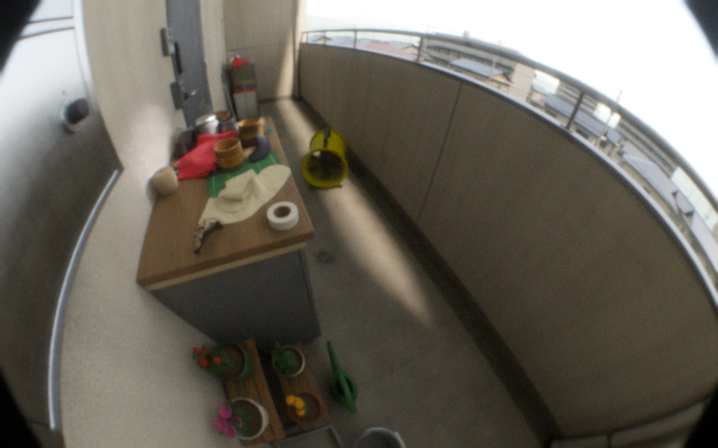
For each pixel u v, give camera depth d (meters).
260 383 0.577
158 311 0.393
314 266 1.407
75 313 0.138
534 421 0.738
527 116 0.675
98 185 0.142
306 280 0.631
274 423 0.493
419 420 0.820
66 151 0.086
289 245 0.489
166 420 0.229
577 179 0.563
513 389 0.902
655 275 0.309
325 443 0.711
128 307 0.283
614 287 0.466
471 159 1.013
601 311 0.515
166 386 0.293
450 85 0.966
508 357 1.002
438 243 1.431
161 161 0.579
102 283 0.225
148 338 0.312
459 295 1.339
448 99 1.014
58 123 0.067
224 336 0.663
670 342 0.205
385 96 1.501
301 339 0.978
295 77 3.491
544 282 0.771
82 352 0.123
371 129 1.827
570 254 0.642
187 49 0.802
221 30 2.078
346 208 1.808
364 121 1.896
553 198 0.675
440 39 0.930
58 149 0.074
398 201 1.757
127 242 0.337
